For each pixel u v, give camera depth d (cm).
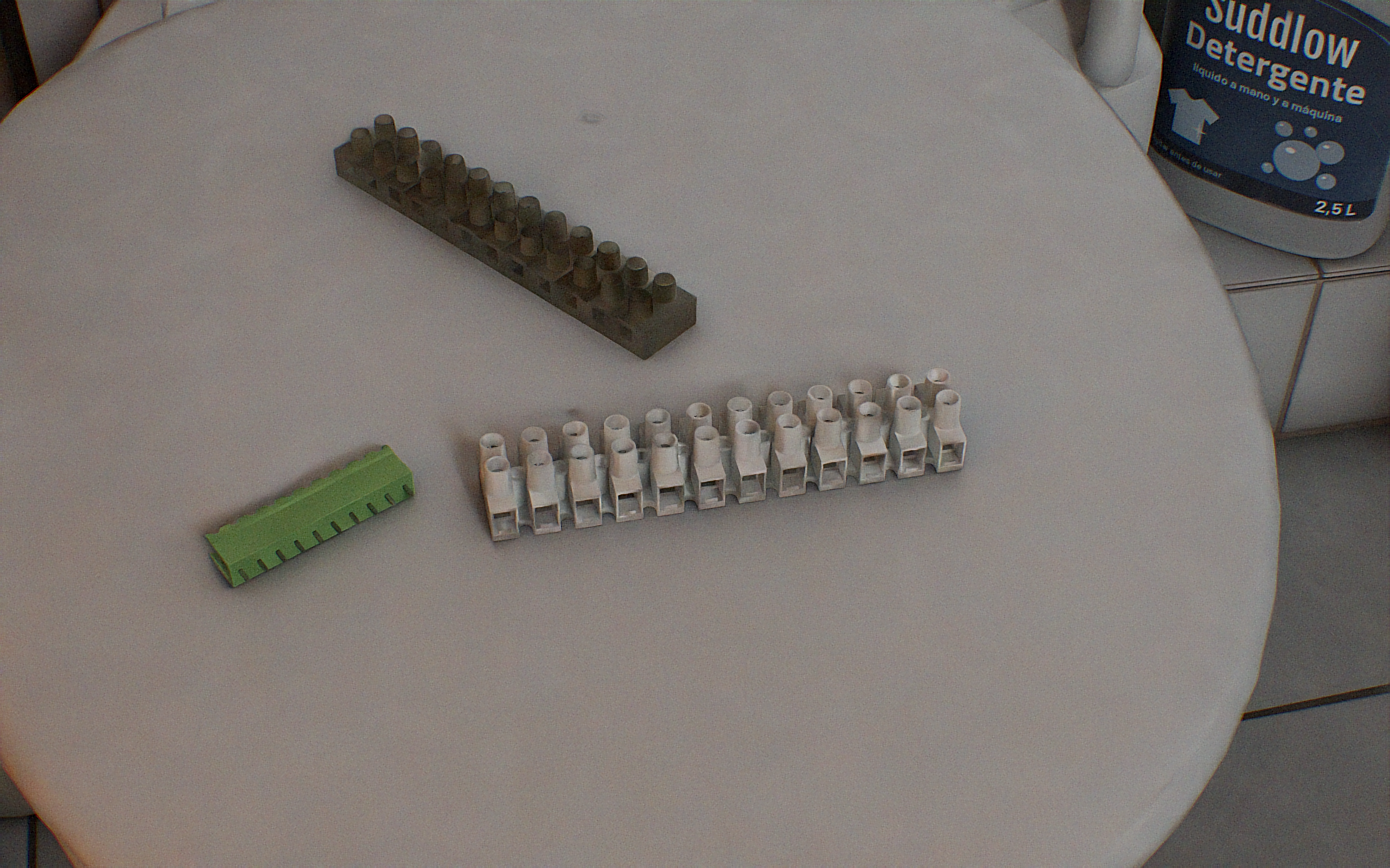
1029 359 52.4
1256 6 95.5
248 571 46.2
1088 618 46.0
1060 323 53.5
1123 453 50.0
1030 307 54.0
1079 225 56.8
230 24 64.4
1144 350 52.9
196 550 47.2
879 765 42.9
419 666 44.7
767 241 55.7
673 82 61.4
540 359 52.1
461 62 62.3
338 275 54.6
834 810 42.0
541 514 47.7
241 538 46.2
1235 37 97.3
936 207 57.1
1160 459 49.9
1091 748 43.4
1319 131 98.0
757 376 51.7
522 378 51.5
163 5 67.4
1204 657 45.5
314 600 46.1
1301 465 110.6
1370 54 94.1
